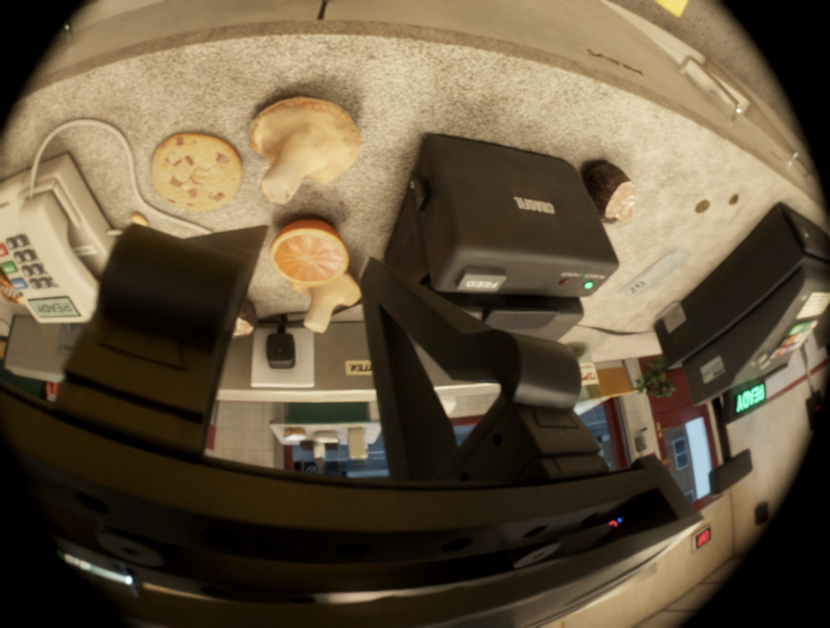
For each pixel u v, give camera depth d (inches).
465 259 9.76
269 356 19.06
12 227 9.65
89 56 8.05
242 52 8.64
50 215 9.07
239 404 105.57
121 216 12.94
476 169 11.26
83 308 13.96
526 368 2.76
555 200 11.47
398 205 14.88
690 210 16.03
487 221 10.18
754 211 16.04
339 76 9.92
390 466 3.83
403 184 13.96
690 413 125.89
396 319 4.32
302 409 64.14
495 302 11.79
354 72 9.87
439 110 11.31
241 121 10.68
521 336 2.97
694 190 14.72
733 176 13.67
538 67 9.94
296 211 14.52
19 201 8.98
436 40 9.30
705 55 38.76
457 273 10.26
